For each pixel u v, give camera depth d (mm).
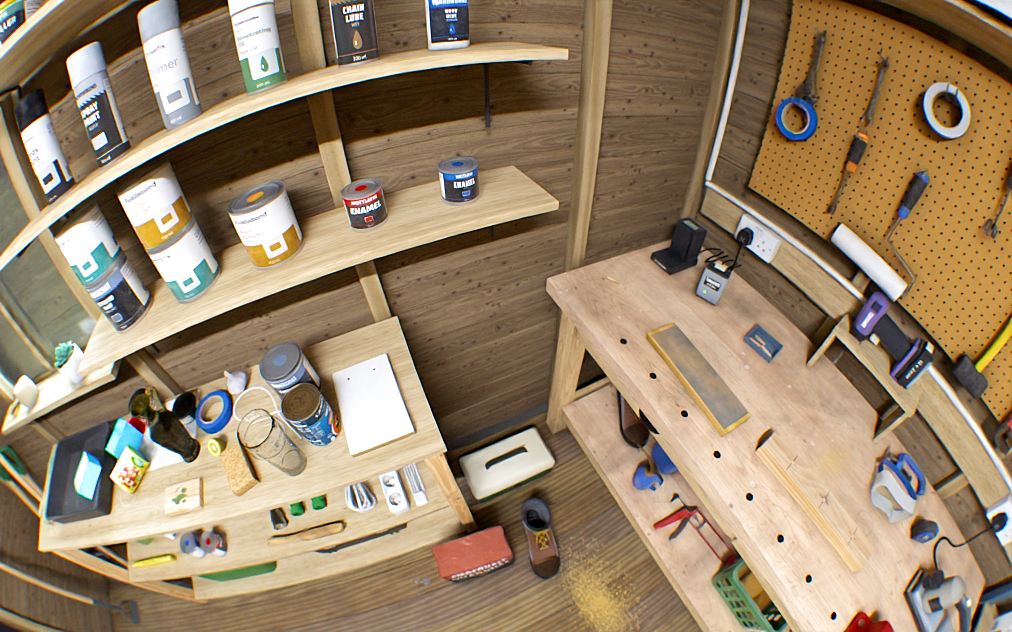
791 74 624
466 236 914
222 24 348
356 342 856
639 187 1070
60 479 398
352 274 829
